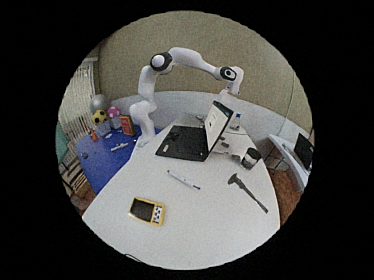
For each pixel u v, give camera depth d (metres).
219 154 0.407
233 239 0.091
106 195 0.172
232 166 0.335
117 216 0.128
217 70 0.365
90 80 0.751
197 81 0.760
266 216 0.110
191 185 0.253
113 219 0.113
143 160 0.352
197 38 0.434
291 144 0.511
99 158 0.602
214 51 0.496
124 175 0.267
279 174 0.847
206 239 0.109
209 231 0.129
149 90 0.409
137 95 1.049
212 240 0.103
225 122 0.248
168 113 1.090
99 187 0.358
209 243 0.096
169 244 0.096
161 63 0.268
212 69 0.400
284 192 0.520
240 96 0.696
